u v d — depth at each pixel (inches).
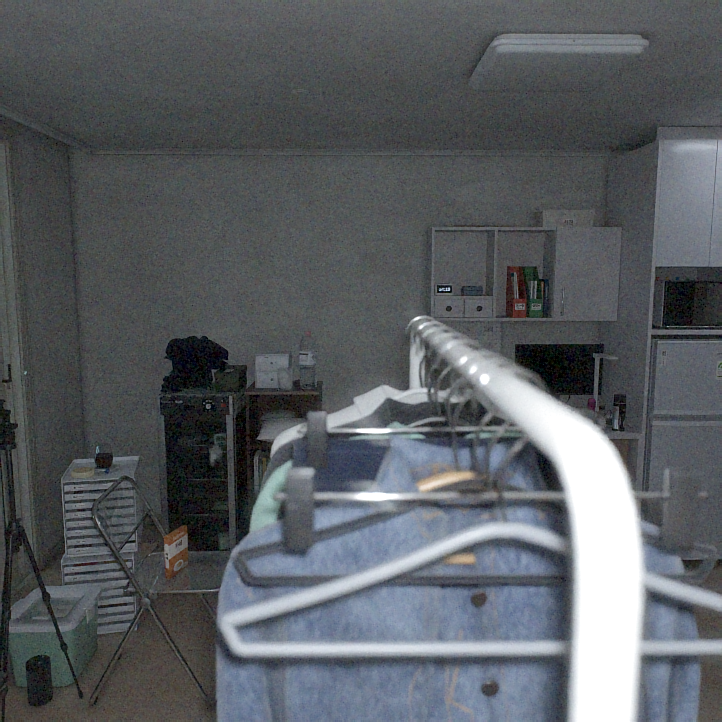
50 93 109.81
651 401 141.91
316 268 162.33
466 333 164.12
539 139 146.77
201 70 97.31
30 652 101.65
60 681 102.66
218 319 163.69
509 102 115.22
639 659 27.90
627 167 148.82
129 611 121.52
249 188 159.52
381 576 18.58
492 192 160.46
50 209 148.43
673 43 85.72
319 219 160.75
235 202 159.92
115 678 105.08
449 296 153.87
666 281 139.52
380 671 26.54
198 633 118.26
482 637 27.33
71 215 159.48
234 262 161.86
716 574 141.77
